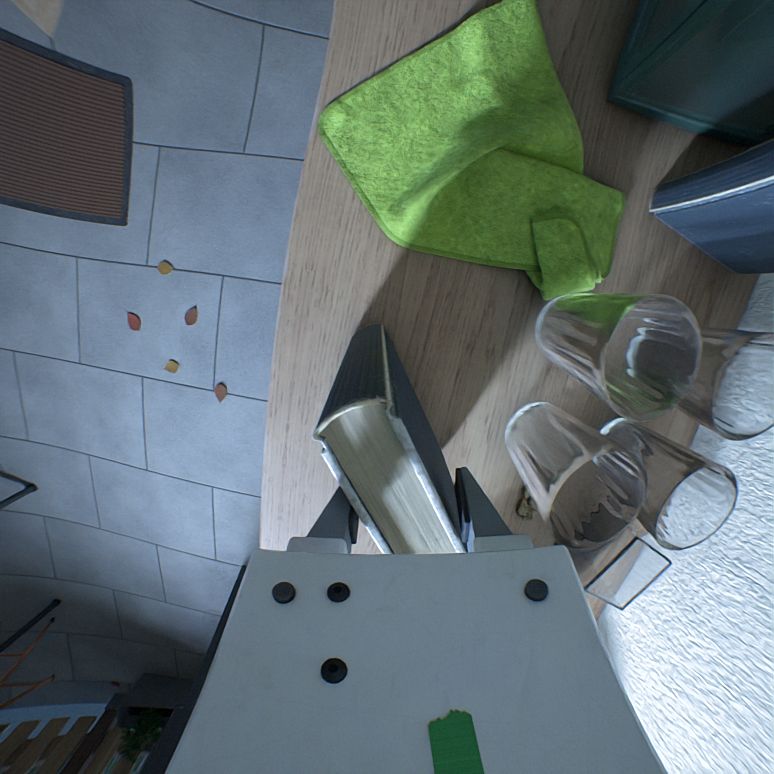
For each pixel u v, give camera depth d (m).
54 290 1.096
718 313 0.317
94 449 1.291
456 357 0.321
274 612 0.081
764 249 0.249
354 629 0.078
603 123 0.262
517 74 0.244
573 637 0.071
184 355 1.199
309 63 0.938
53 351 1.162
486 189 0.270
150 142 0.978
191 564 1.478
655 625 0.359
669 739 0.323
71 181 0.991
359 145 0.262
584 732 0.055
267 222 1.086
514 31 0.234
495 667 0.067
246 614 0.080
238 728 0.057
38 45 0.897
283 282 0.296
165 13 0.883
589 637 0.071
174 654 1.686
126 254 1.080
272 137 1.004
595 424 0.347
